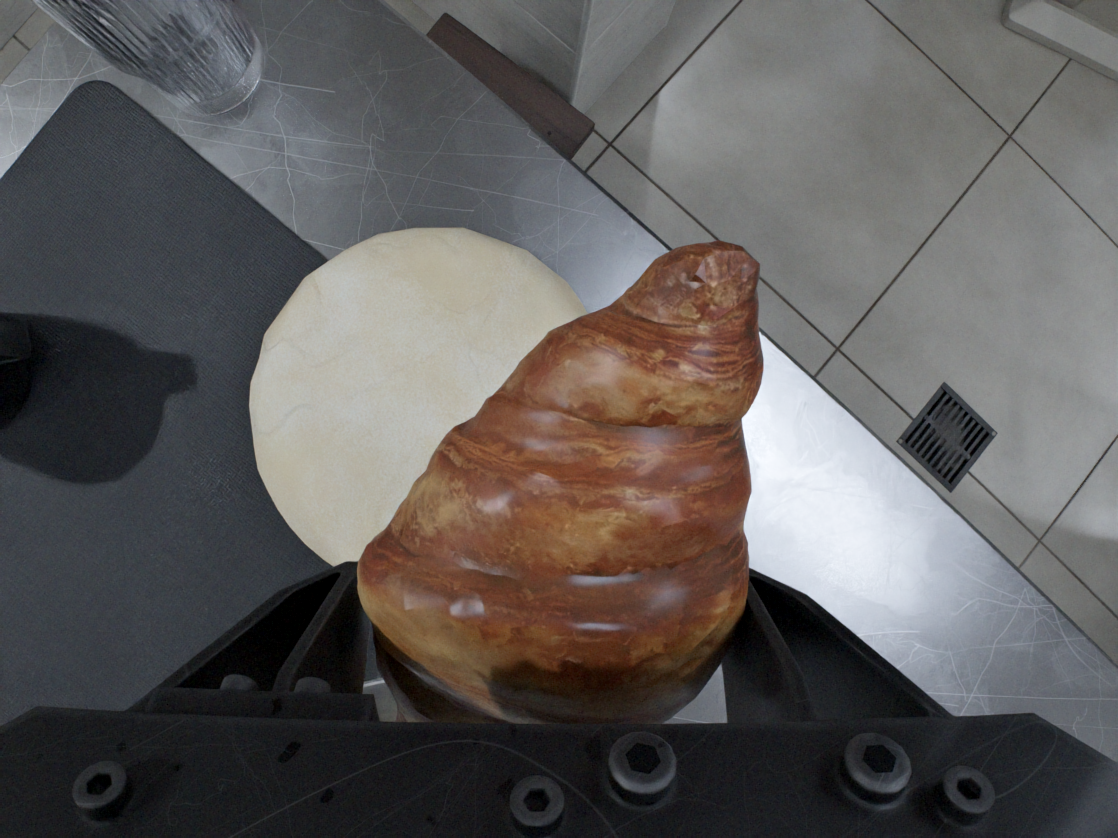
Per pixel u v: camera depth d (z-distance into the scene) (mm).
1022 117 1343
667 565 116
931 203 1332
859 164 1322
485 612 110
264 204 410
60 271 400
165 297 404
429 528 118
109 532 403
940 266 1334
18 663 400
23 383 389
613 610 111
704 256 104
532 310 374
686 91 1301
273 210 410
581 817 65
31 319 399
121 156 402
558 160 420
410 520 122
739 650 131
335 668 122
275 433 370
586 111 1290
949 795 64
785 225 1314
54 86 401
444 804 65
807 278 1318
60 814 63
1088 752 69
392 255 373
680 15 1300
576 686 111
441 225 416
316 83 411
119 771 64
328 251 412
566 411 112
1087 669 444
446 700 127
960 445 1345
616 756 66
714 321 108
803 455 430
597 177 1293
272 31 409
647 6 1093
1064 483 1354
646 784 64
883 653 435
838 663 124
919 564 435
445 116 416
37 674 401
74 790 62
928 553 436
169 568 406
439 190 416
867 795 65
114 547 403
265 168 409
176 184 404
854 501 432
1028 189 1344
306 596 130
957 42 1333
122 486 403
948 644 437
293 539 410
